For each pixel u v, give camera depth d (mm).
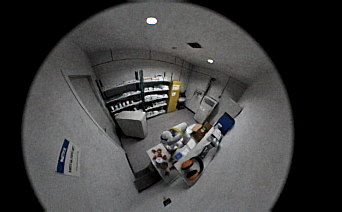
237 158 169
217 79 1337
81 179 177
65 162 118
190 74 2169
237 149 210
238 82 726
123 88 1524
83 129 379
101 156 547
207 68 1358
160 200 363
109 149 836
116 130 2024
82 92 436
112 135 1441
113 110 1550
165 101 2694
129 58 887
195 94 2627
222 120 584
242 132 243
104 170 475
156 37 346
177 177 671
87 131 438
